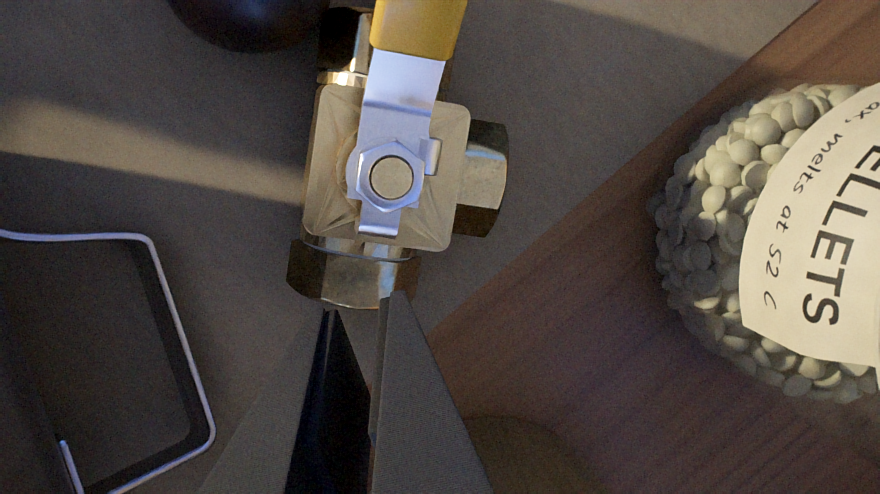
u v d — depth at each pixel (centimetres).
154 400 23.9
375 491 10.5
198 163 23.1
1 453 17.8
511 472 21.8
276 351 24.2
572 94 24.4
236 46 20.5
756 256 19.1
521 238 24.9
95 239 21.4
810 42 25.4
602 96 24.6
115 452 24.0
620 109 24.7
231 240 23.5
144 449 24.1
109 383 23.6
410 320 13.6
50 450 19.5
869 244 16.5
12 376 18.7
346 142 19.4
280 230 23.7
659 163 25.2
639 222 25.4
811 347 17.5
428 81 18.2
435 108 20.0
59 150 22.5
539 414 25.9
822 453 27.6
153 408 23.9
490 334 25.2
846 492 28.0
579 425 26.2
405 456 10.9
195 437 23.4
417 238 20.5
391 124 18.6
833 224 17.0
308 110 23.3
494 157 21.4
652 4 24.4
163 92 22.6
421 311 24.7
